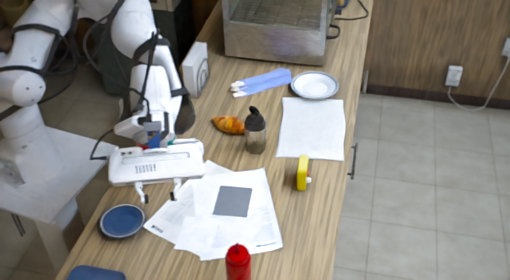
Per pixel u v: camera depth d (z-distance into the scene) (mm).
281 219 1481
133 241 1431
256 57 2039
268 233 1443
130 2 1406
